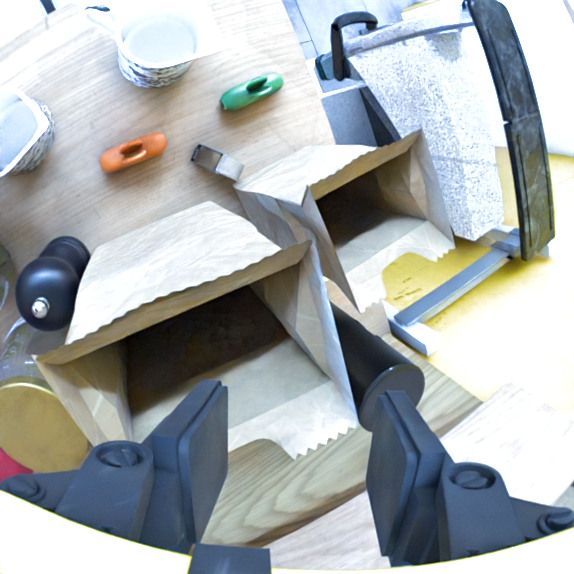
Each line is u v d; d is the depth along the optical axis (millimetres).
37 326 241
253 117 367
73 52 272
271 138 381
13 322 328
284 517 327
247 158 379
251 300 326
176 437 65
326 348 192
